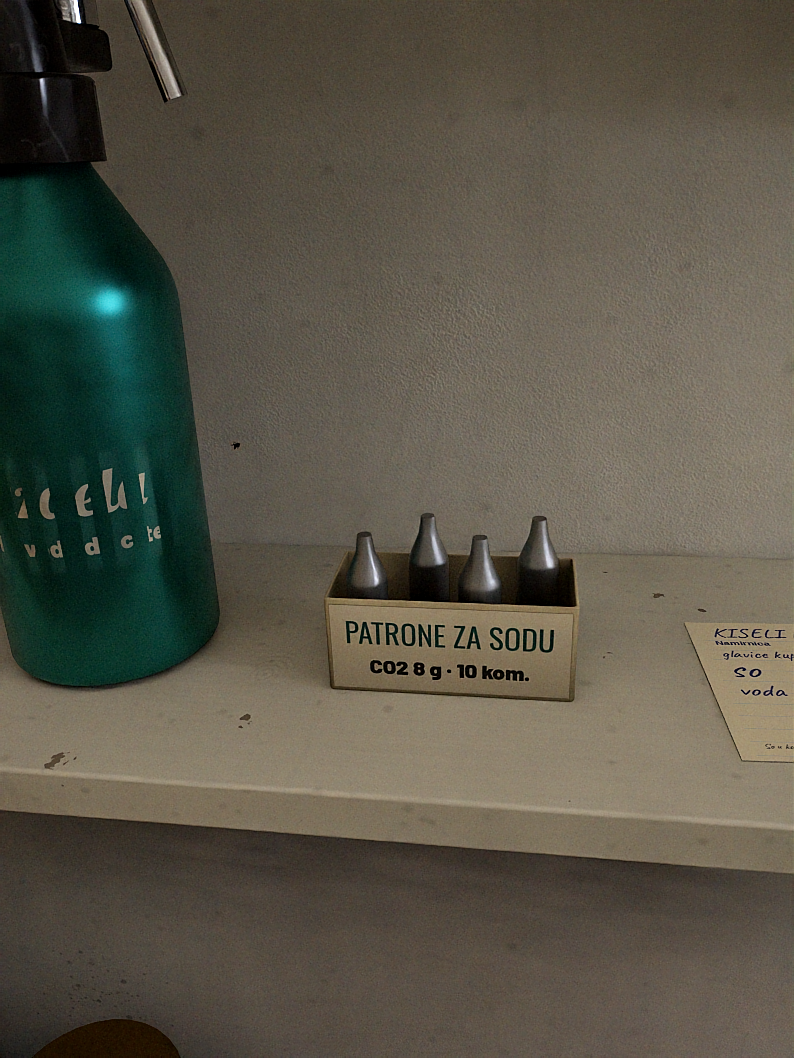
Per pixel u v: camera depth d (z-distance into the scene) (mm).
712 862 306
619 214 429
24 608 373
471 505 502
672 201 424
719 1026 636
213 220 460
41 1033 758
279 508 521
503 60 410
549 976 642
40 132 317
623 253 436
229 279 471
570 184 427
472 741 344
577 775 323
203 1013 716
